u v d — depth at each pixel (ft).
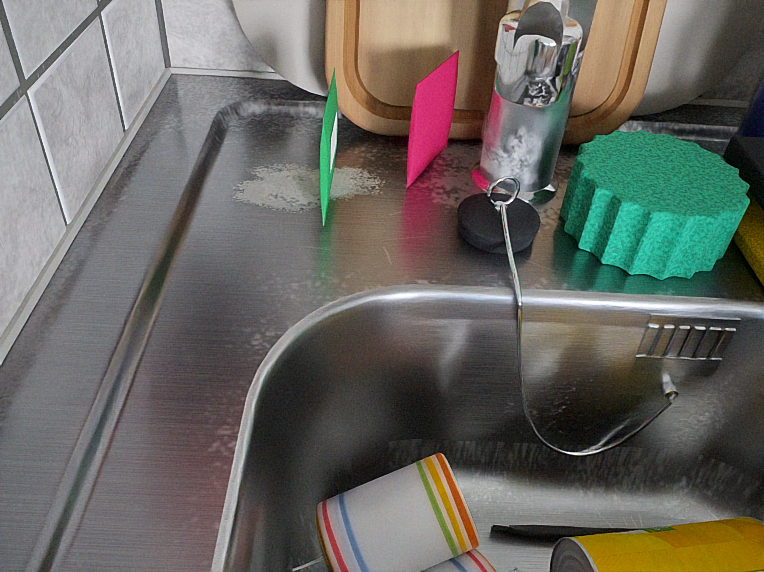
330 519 1.074
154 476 0.823
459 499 1.056
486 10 1.346
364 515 1.065
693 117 1.603
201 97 1.533
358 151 1.441
